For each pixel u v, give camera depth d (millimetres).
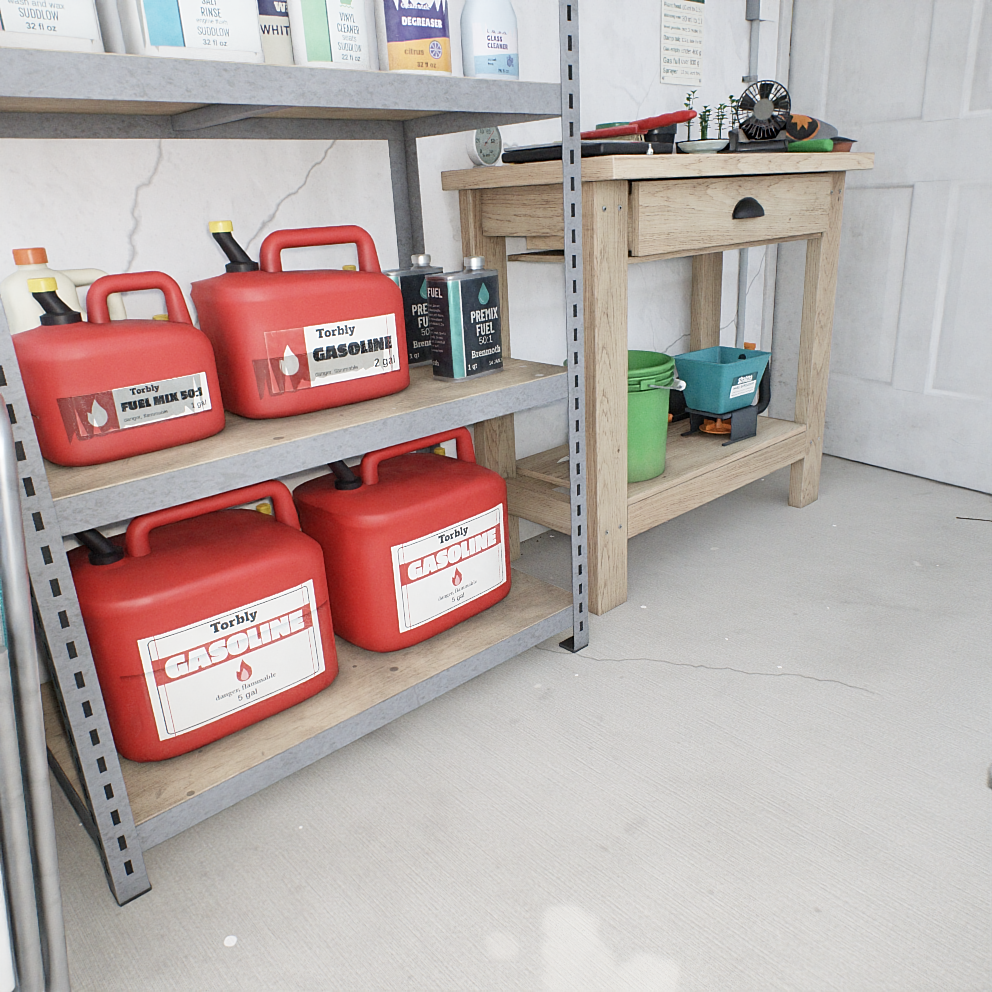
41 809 763
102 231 1232
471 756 1242
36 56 757
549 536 2026
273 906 994
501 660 1376
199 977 907
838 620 1570
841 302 2349
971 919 928
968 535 1908
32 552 847
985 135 1940
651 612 1637
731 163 1501
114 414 956
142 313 1296
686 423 2100
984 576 1711
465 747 1263
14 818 725
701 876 1005
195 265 1335
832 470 2380
